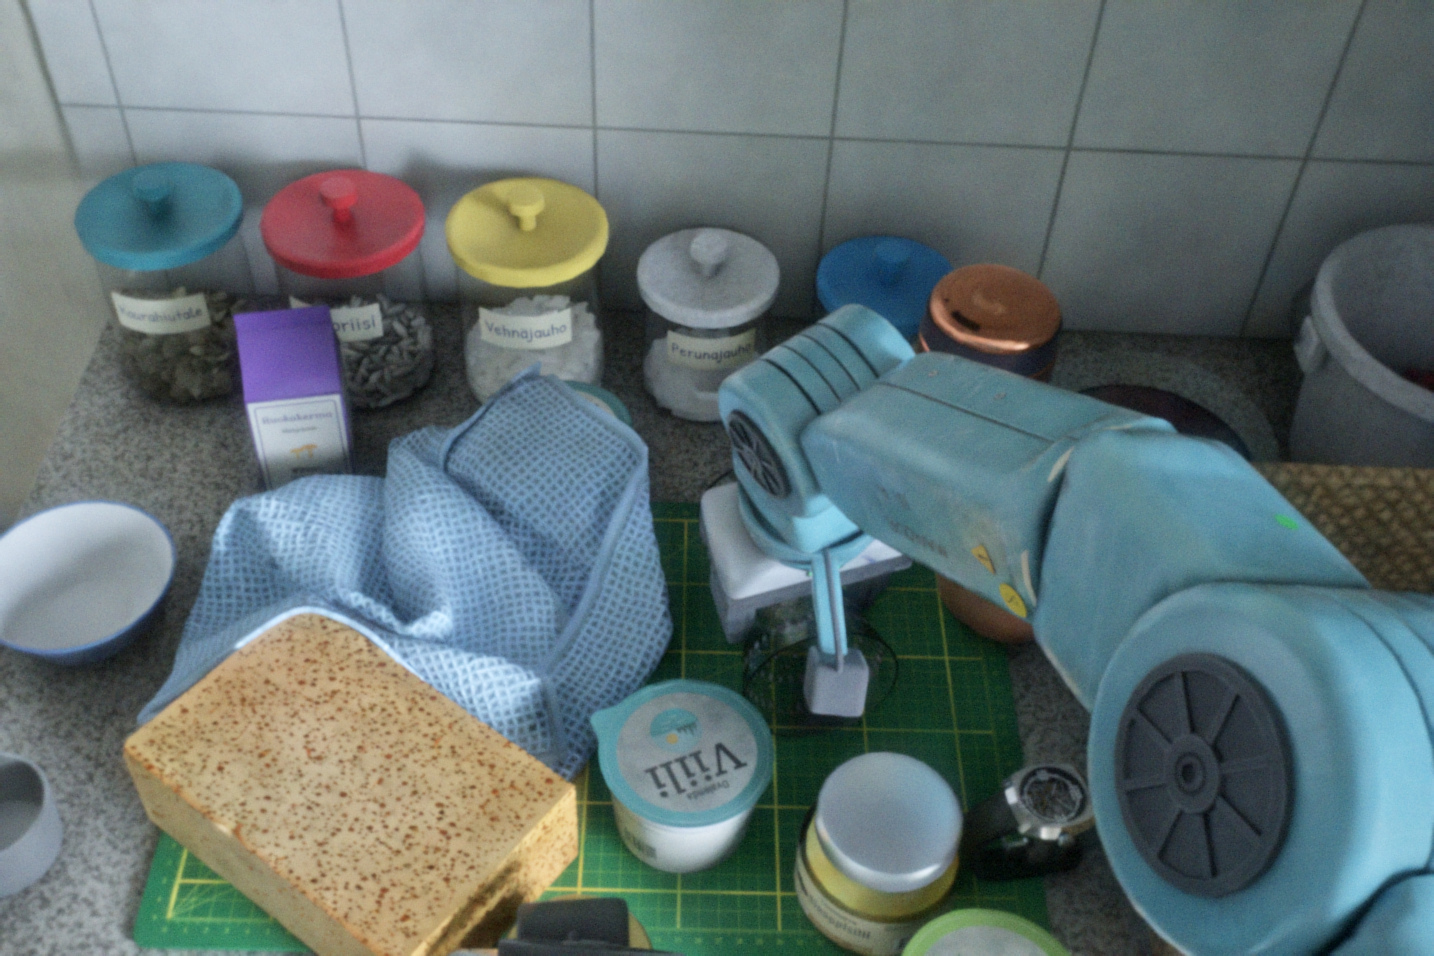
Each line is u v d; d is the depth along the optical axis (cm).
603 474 89.6
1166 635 39.0
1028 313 83.0
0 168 103.0
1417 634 36.9
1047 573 44.9
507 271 92.3
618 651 86.0
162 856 78.7
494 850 72.3
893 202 101.9
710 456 99.9
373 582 87.2
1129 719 39.5
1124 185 100.4
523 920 44.3
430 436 95.1
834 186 101.1
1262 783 35.6
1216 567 39.9
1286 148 98.0
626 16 92.8
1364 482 76.6
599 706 83.6
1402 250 97.8
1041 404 50.0
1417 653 36.1
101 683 86.3
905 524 54.0
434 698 78.3
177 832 78.2
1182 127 97.1
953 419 51.7
